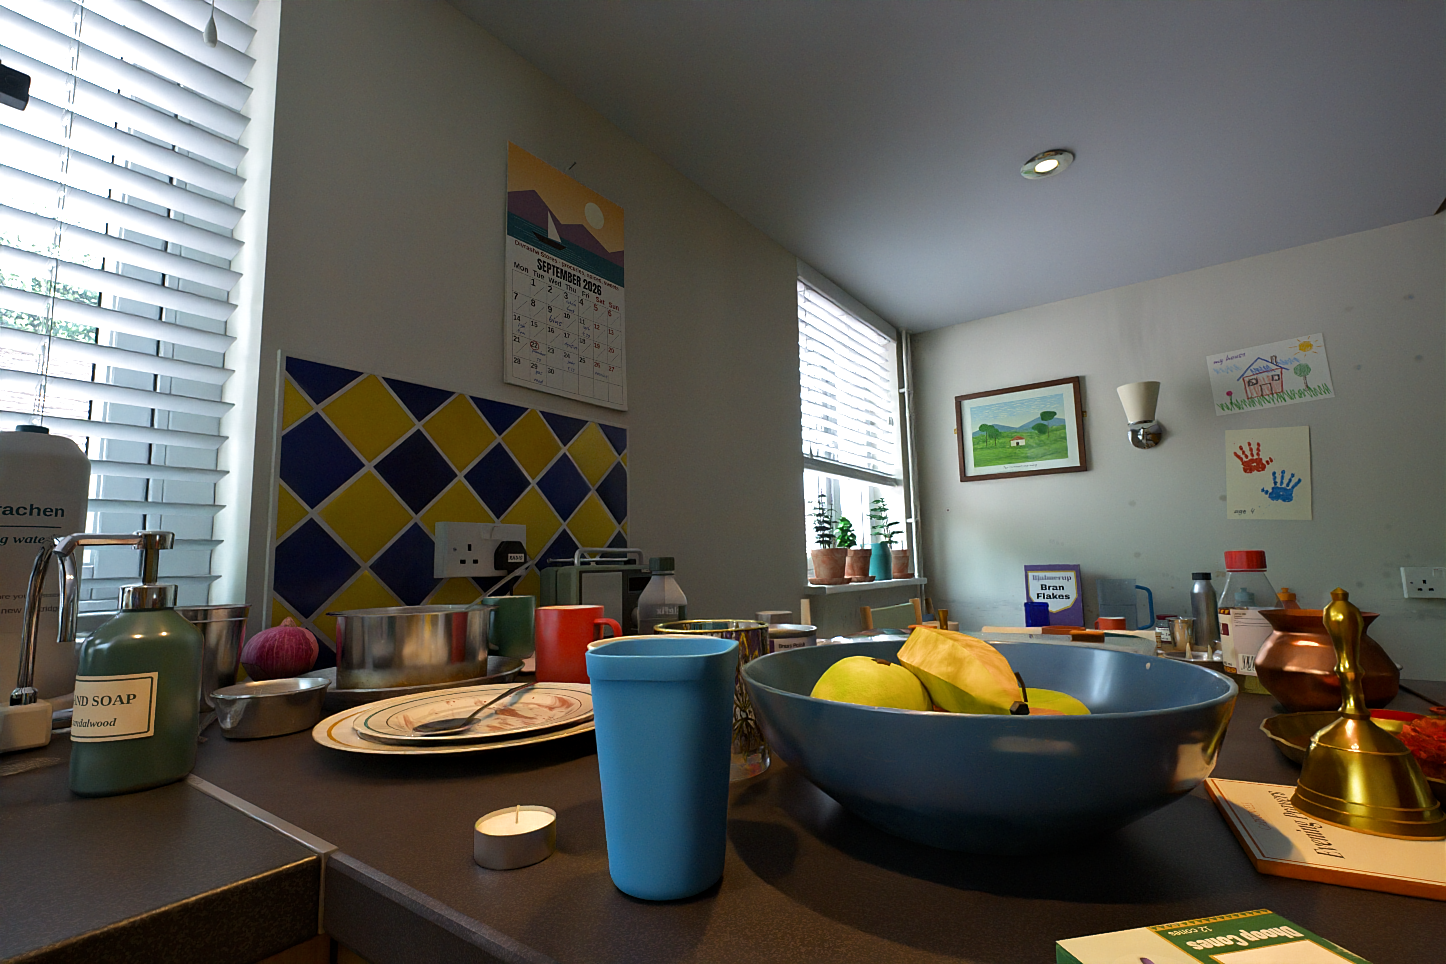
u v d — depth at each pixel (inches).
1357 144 62.91
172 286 35.40
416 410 40.26
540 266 49.18
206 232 33.46
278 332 34.74
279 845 13.07
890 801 11.01
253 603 32.79
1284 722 18.73
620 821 10.57
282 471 34.05
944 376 109.10
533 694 24.54
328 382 36.26
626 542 53.97
